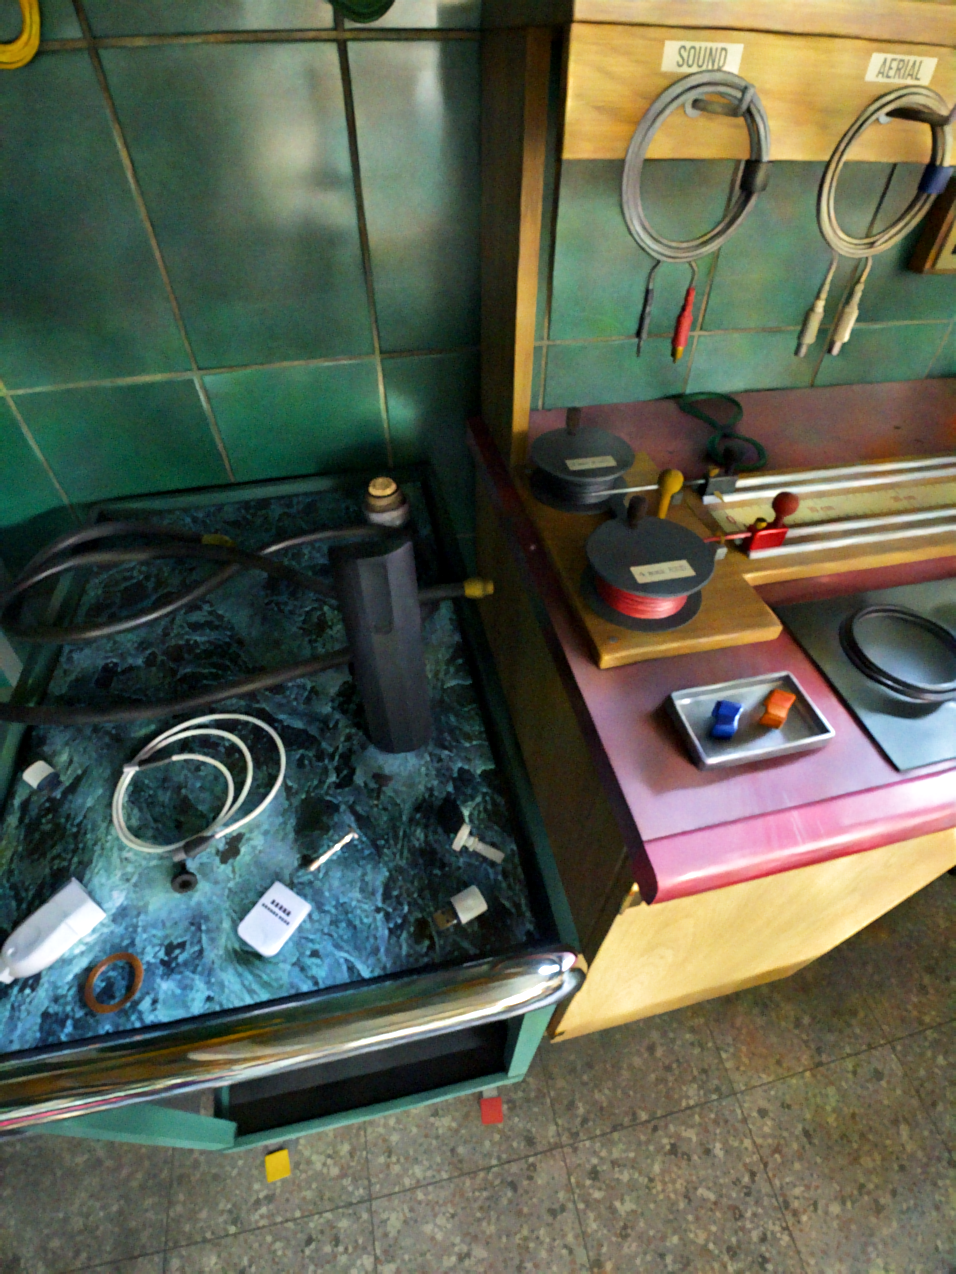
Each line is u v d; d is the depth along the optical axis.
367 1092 0.773
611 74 0.335
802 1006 1.018
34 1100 0.201
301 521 0.688
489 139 0.509
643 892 0.367
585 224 0.609
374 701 0.422
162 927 0.377
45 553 0.613
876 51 0.350
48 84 0.447
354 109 0.503
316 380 0.666
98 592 0.601
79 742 0.475
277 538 0.640
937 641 0.469
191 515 0.696
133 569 0.627
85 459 0.669
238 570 0.614
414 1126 0.902
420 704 0.438
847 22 0.337
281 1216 0.824
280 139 0.507
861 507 0.576
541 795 0.681
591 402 0.760
